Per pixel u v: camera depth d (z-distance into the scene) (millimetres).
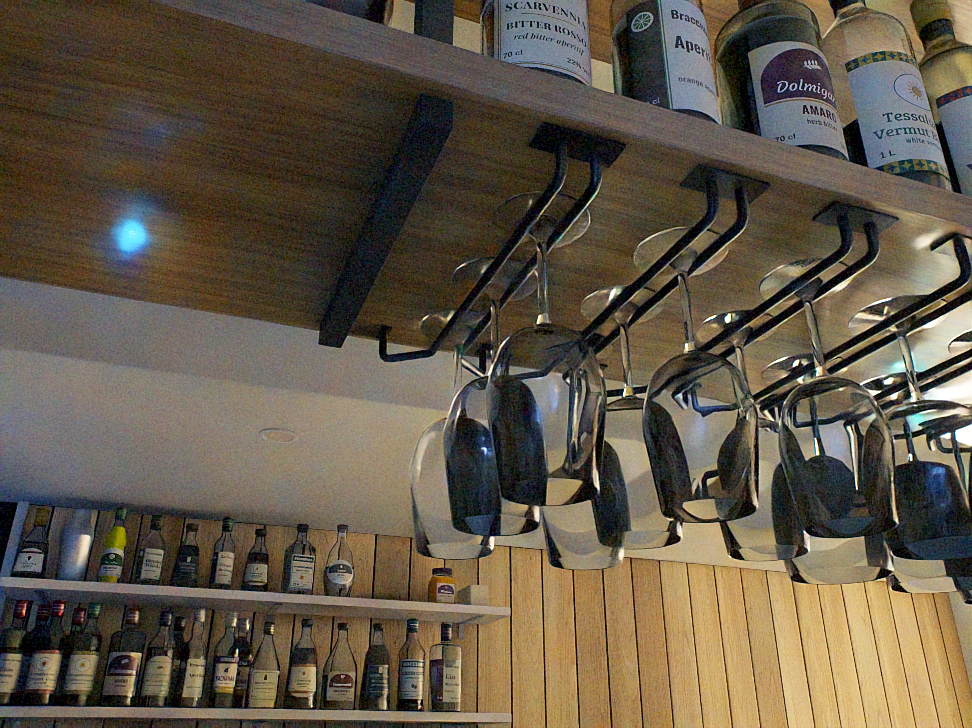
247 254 675
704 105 620
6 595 2303
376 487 2319
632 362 859
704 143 564
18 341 1542
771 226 637
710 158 565
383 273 701
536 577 2964
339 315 723
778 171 581
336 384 1737
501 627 2845
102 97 515
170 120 533
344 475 2219
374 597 2729
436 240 655
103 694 2199
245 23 463
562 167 534
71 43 476
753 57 692
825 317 769
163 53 482
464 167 574
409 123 527
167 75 498
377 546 2799
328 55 482
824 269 630
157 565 2387
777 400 867
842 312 761
